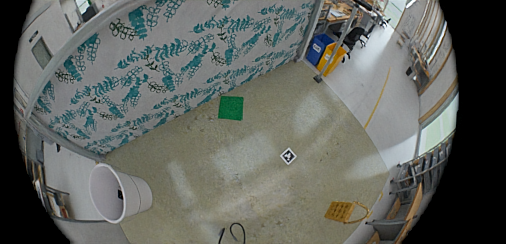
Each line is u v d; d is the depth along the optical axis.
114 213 0.288
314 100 0.833
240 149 0.678
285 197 0.528
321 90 0.877
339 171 0.565
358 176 0.520
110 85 0.382
